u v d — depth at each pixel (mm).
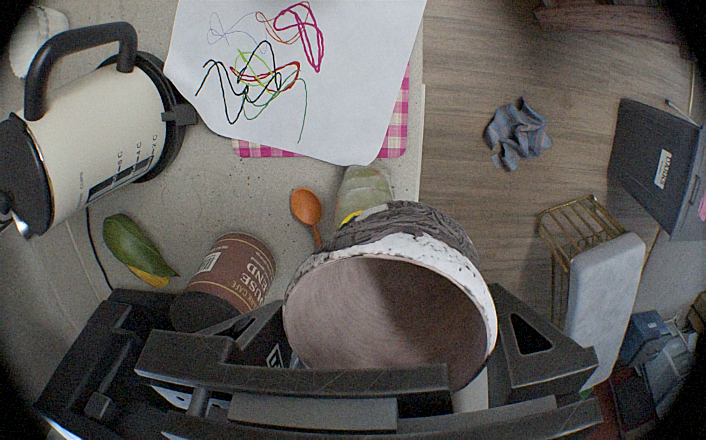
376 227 106
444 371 69
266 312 119
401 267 159
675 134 748
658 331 1466
